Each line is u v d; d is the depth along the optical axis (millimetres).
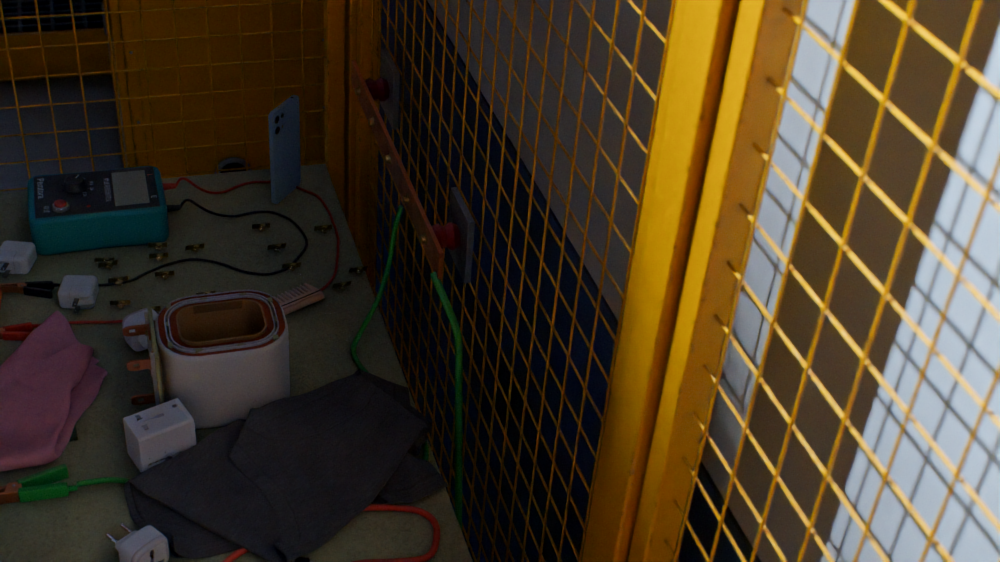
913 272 866
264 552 1416
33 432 1531
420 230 1589
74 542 1423
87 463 1520
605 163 1378
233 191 2007
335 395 1614
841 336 963
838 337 967
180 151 2849
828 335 981
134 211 1837
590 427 1525
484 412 1985
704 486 1233
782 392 1062
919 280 860
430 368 2309
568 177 1494
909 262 869
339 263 1877
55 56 3725
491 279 1540
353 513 1470
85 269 1819
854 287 938
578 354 1535
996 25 757
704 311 967
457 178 1971
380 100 1861
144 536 1376
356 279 1849
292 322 1760
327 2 2048
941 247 833
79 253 1848
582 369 1528
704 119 902
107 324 1726
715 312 971
